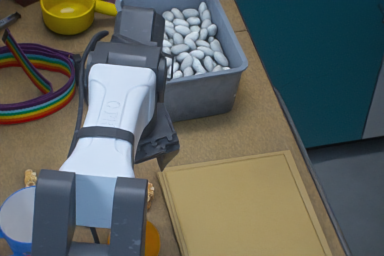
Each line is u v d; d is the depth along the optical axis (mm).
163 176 1348
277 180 1351
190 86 1378
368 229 2397
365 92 2360
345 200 2460
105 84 878
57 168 1365
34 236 751
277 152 1390
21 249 1153
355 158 2564
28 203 1211
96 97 863
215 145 1410
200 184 1340
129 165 780
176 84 1365
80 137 814
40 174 754
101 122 826
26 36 1561
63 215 747
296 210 1315
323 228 1311
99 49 930
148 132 1087
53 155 1382
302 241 1278
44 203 746
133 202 743
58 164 1371
